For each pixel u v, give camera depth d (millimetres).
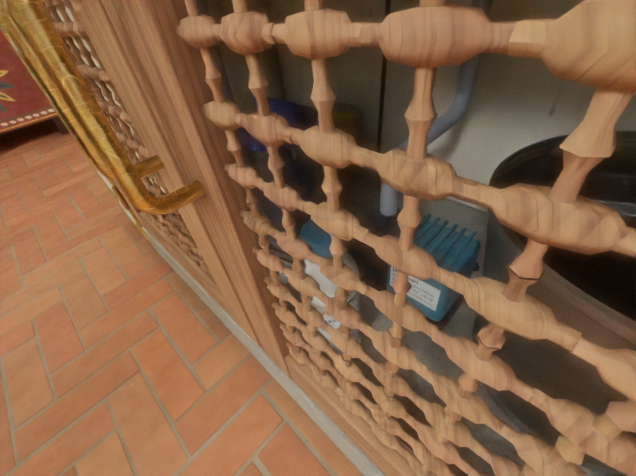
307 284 168
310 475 314
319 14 70
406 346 134
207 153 151
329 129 91
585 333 155
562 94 347
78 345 468
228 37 92
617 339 142
